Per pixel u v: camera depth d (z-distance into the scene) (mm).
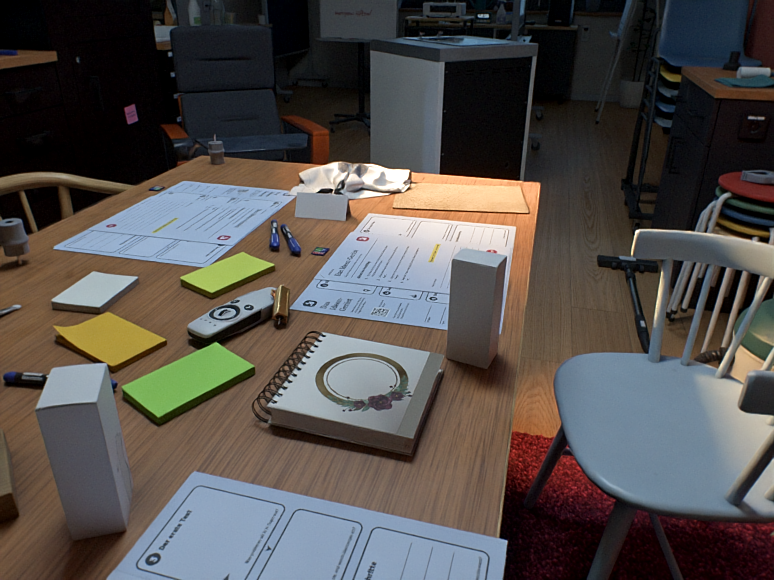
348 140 5107
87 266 1008
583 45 6827
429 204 1303
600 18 6677
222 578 481
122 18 2707
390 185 1408
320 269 1007
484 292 711
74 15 2439
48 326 831
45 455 605
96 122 2627
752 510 920
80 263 1018
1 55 2204
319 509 546
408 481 579
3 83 2160
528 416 1852
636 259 2832
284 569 489
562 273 2780
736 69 2601
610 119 6049
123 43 2734
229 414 666
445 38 3456
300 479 580
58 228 1161
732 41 3104
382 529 526
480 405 685
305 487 571
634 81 6704
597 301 2535
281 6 6659
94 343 779
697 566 1359
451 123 3155
